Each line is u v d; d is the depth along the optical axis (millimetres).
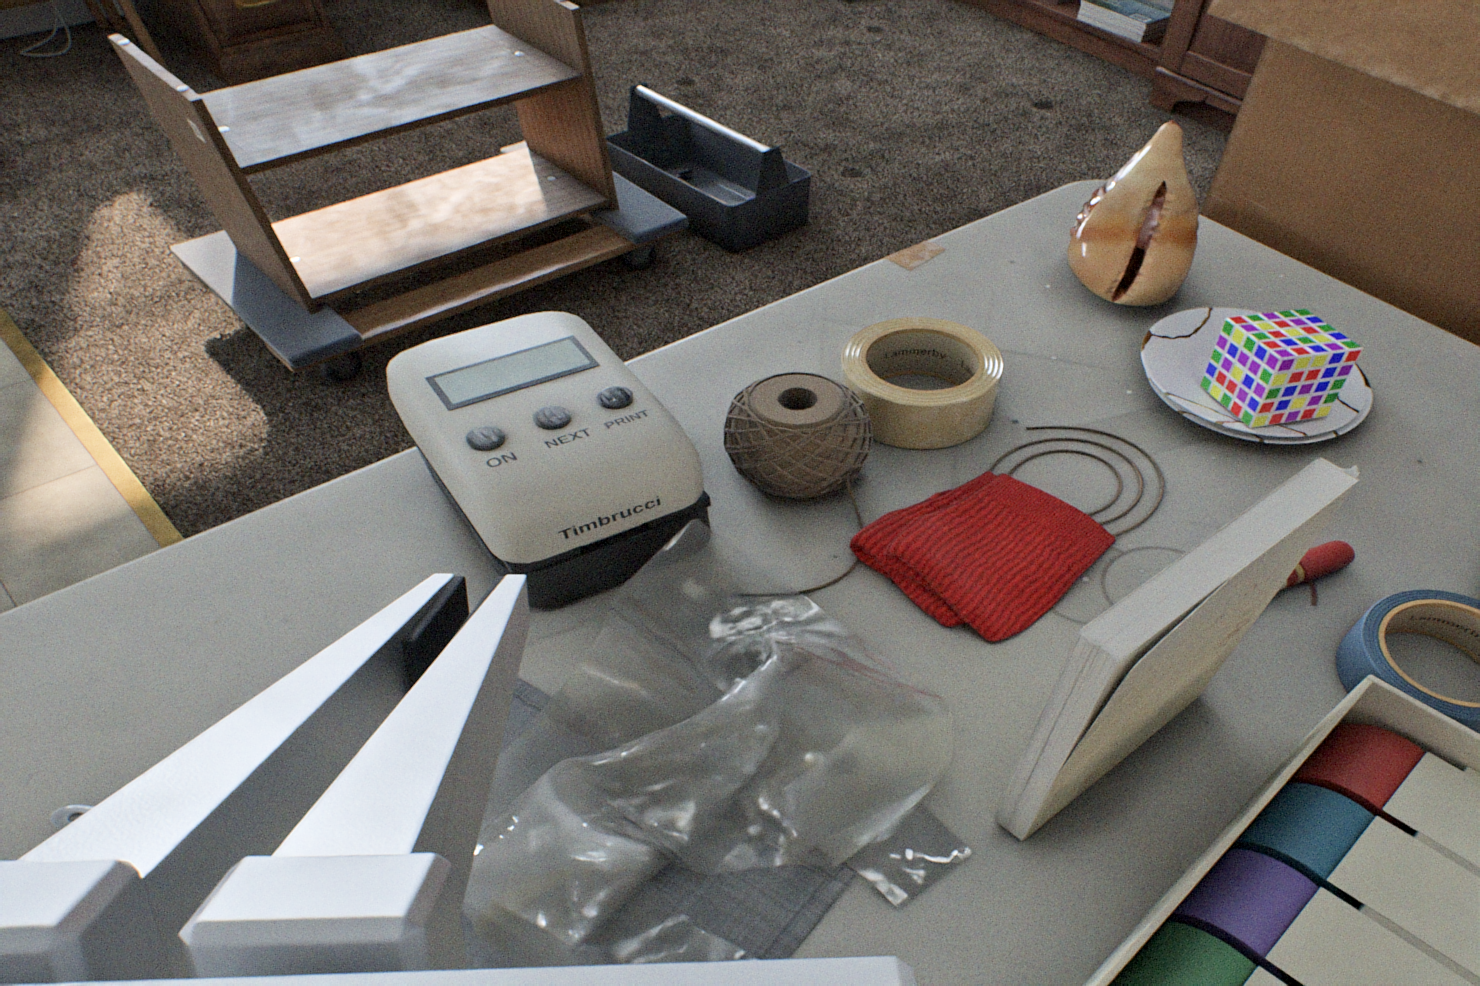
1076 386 755
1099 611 617
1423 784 481
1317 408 701
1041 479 690
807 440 613
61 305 1892
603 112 2465
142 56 1440
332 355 1661
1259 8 750
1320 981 419
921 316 803
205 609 589
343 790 108
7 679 553
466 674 141
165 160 2237
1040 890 501
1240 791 542
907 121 2504
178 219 2090
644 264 2024
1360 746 496
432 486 661
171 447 1665
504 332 597
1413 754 492
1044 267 855
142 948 89
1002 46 2807
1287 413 694
